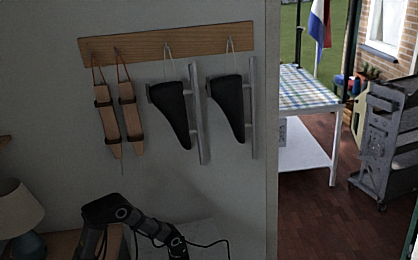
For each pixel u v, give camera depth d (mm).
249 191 1531
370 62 4111
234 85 1189
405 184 2721
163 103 1193
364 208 2835
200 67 1230
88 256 1038
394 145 2455
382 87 2427
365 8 4079
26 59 1158
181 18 1142
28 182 1397
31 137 1300
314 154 3217
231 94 1200
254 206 1577
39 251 1354
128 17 1124
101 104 1175
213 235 1382
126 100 1177
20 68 1171
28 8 1082
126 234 1586
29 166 1361
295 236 2618
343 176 3259
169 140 1364
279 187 3188
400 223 2649
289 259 2426
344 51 4762
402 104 2300
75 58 1172
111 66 1198
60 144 1327
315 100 2799
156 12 1125
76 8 1096
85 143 1335
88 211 1047
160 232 1165
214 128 1358
